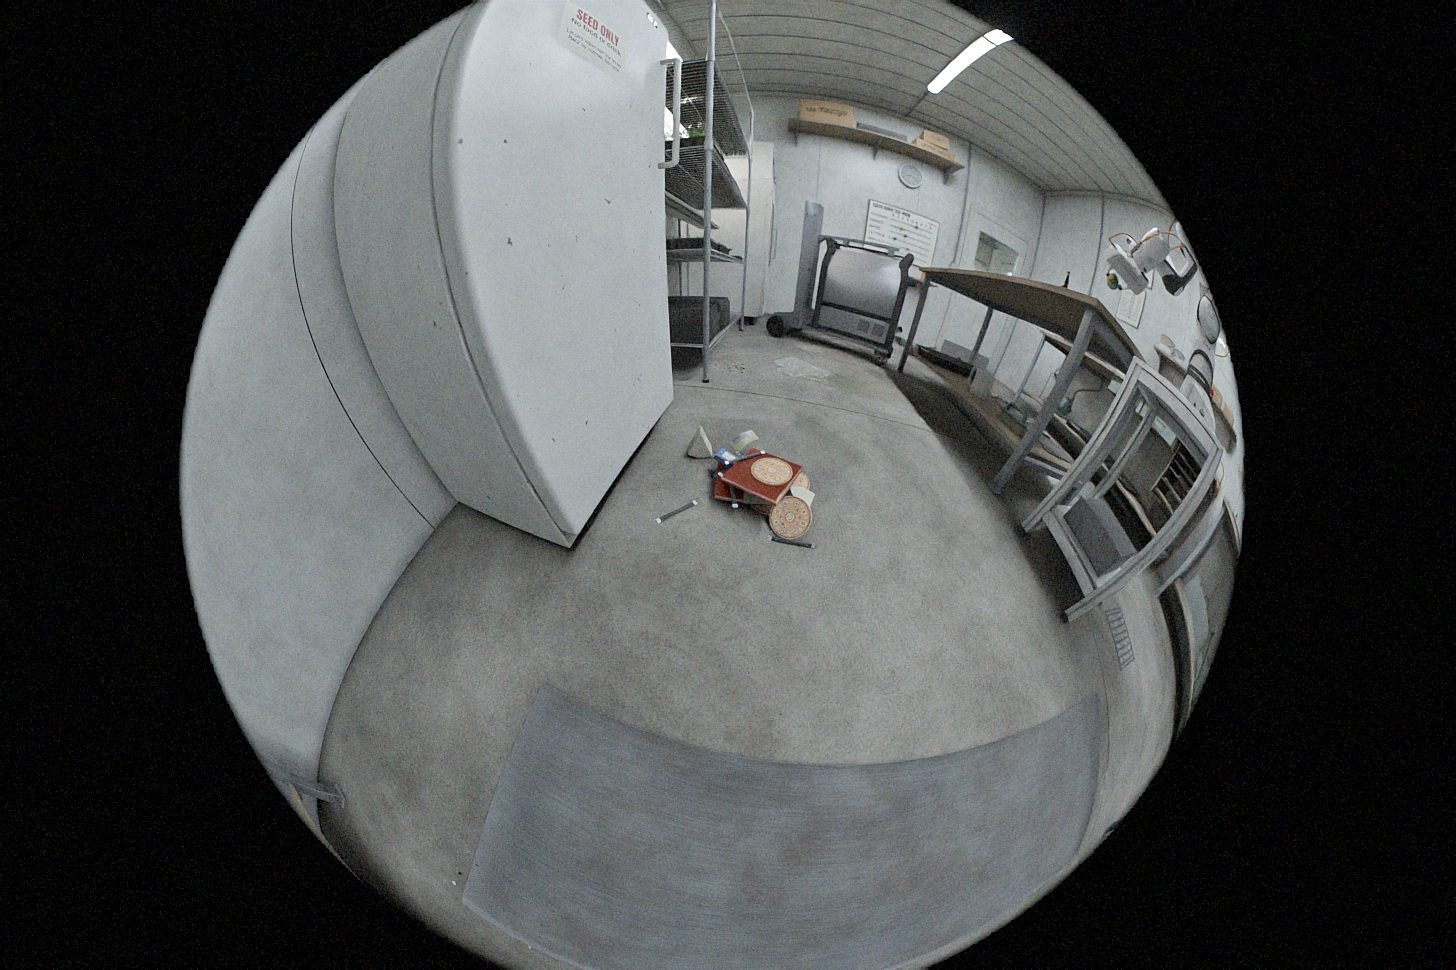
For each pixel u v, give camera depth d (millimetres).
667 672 372
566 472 393
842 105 793
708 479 716
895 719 282
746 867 124
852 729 285
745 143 833
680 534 584
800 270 1601
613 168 244
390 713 167
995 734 190
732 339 1833
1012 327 1868
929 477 743
